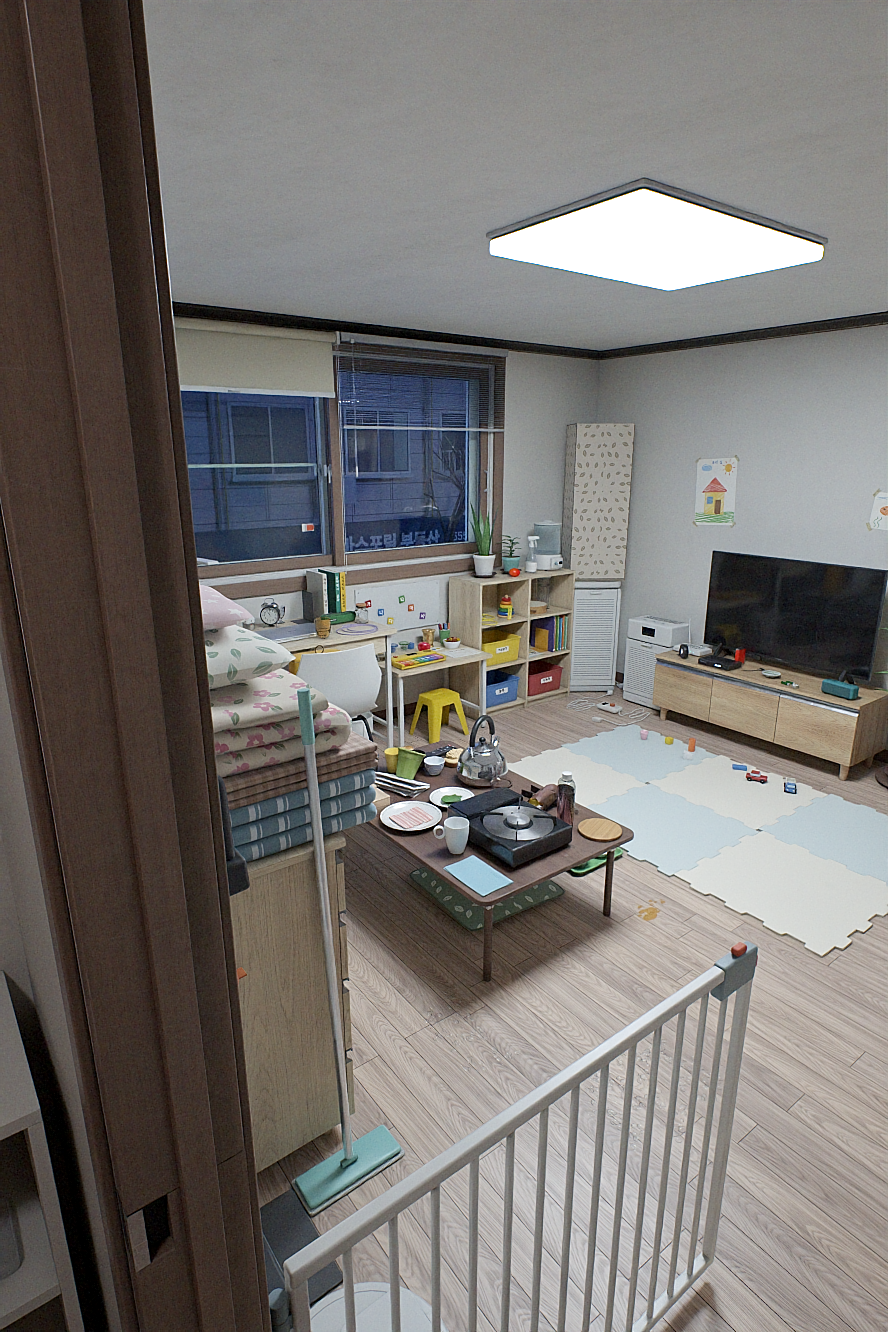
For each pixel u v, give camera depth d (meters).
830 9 1.117
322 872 1.535
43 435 0.433
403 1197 0.848
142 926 0.540
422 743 4.215
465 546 4.664
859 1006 2.213
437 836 2.408
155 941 0.534
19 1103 0.845
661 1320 1.414
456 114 1.463
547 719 4.591
